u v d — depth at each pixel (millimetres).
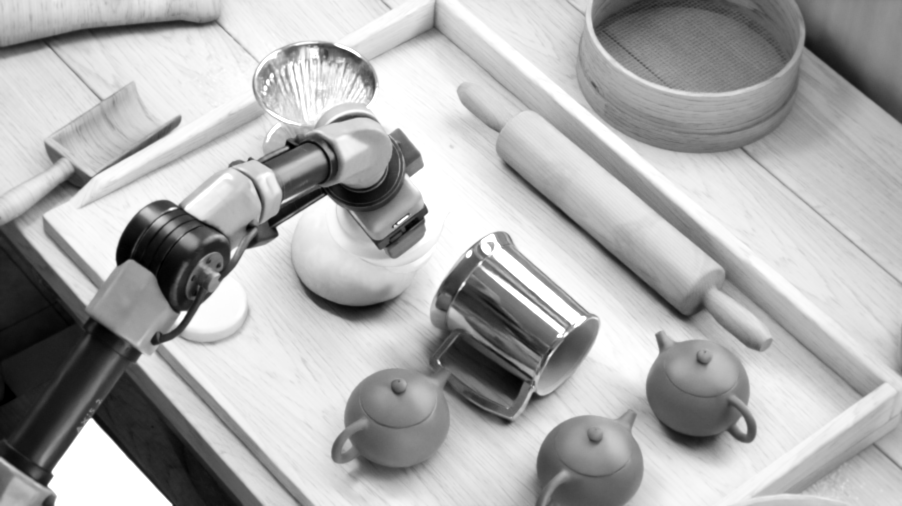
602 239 2275
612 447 2057
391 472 2108
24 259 2525
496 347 2141
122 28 2507
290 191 1842
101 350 1753
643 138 2426
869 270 2327
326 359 2192
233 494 2328
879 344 2264
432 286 2258
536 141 2320
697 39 2520
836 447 2129
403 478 2105
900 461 2170
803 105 2479
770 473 2088
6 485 1729
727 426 2131
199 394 2178
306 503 2092
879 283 2316
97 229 2286
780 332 2241
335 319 2225
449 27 2476
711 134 2409
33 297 3307
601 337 2226
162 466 2910
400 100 2426
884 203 2390
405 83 2443
